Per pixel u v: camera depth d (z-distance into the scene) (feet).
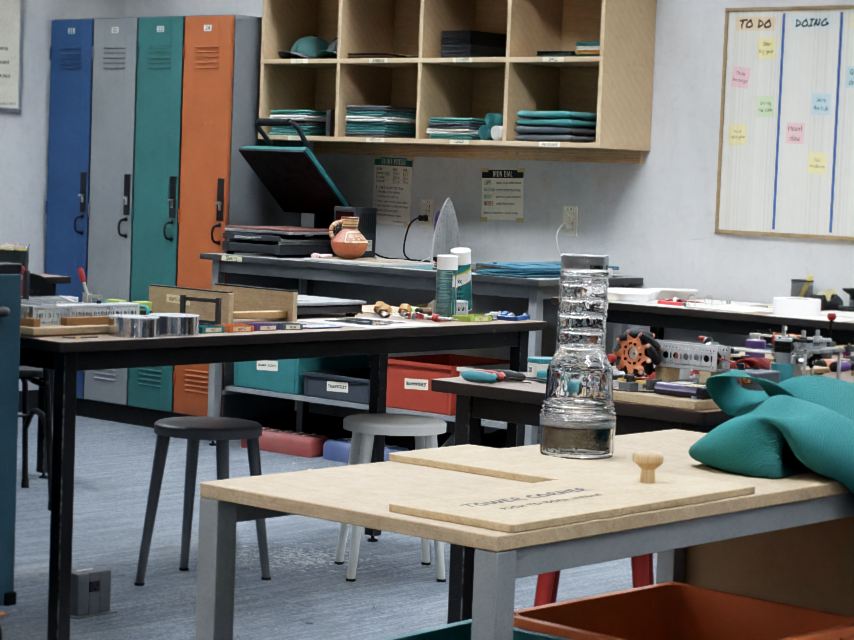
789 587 9.471
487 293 25.971
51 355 16.656
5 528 16.385
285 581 19.844
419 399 27.022
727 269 26.034
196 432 19.064
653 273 26.756
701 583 9.778
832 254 25.070
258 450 19.716
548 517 6.941
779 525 8.001
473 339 20.238
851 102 24.800
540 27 27.218
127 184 30.991
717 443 8.359
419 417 20.666
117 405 31.481
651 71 26.607
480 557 6.770
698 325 23.967
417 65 28.543
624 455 8.818
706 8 26.127
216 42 29.694
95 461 27.281
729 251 26.007
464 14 28.322
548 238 27.833
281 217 30.473
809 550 9.399
